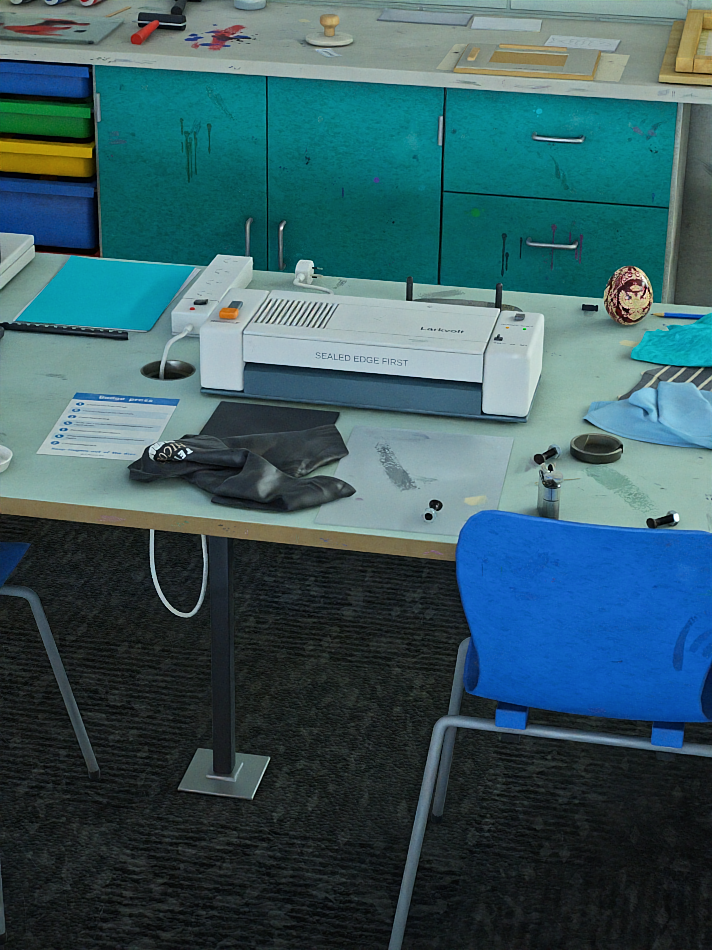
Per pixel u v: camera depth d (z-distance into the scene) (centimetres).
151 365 296.8
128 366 295.6
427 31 443.5
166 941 284.1
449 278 430.7
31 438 272.1
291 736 332.4
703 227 469.6
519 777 322.5
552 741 332.2
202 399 284.9
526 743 331.5
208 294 312.4
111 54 422.7
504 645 250.1
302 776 321.9
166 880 296.8
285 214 432.0
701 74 405.0
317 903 292.4
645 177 413.4
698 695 249.6
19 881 296.1
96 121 433.8
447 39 436.9
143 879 297.0
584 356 301.7
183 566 385.7
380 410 282.3
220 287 315.3
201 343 282.4
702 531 233.4
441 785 305.3
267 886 295.9
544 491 249.2
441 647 359.4
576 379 293.6
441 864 301.4
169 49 425.1
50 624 364.8
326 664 353.5
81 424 276.4
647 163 412.1
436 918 289.7
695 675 247.3
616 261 421.9
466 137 417.3
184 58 420.0
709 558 235.7
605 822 311.7
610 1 453.5
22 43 428.0
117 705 340.3
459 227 425.6
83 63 424.8
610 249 421.1
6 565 293.4
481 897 294.3
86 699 341.9
